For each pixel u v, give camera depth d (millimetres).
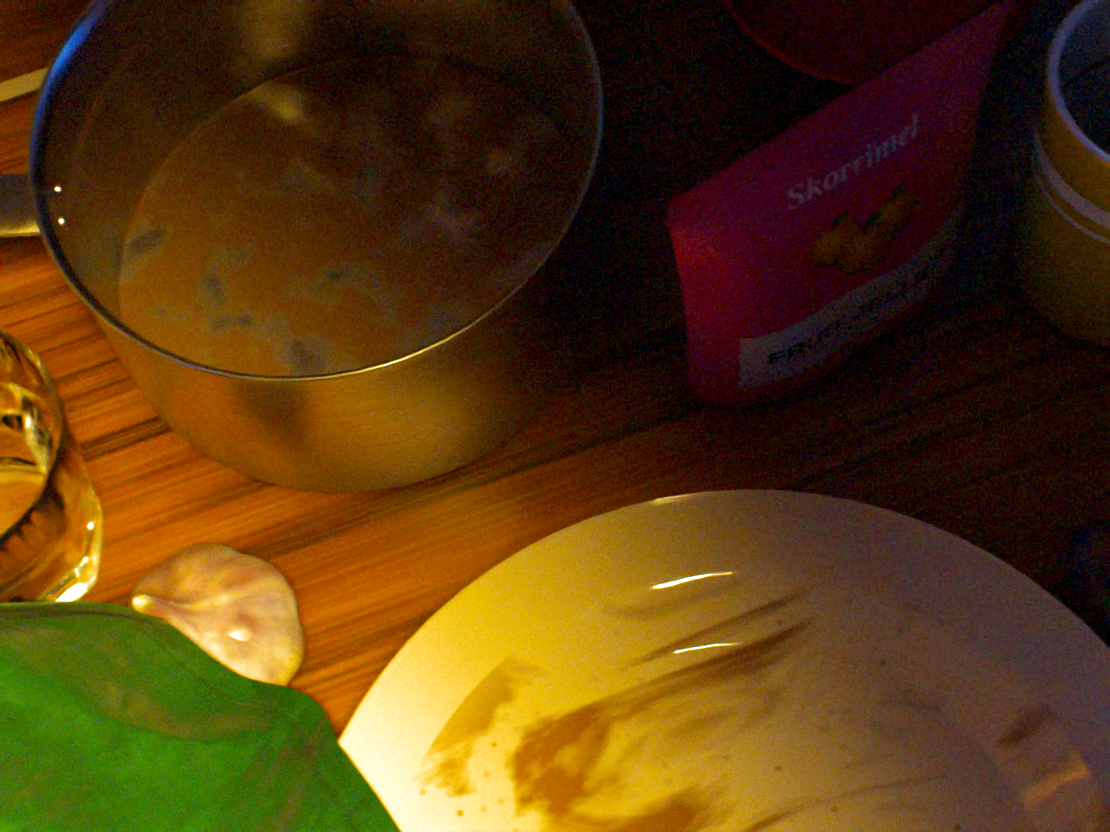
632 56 720
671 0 730
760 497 603
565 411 661
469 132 706
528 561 600
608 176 699
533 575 599
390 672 588
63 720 614
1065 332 657
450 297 678
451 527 646
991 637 582
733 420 656
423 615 634
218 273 689
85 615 575
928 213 603
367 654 630
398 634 632
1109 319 637
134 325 682
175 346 677
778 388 642
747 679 595
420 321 675
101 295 657
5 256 703
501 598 597
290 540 649
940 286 657
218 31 685
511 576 599
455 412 616
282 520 652
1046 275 637
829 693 591
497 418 636
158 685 593
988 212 682
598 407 661
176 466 663
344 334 675
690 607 598
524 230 687
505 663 591
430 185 698
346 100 716
